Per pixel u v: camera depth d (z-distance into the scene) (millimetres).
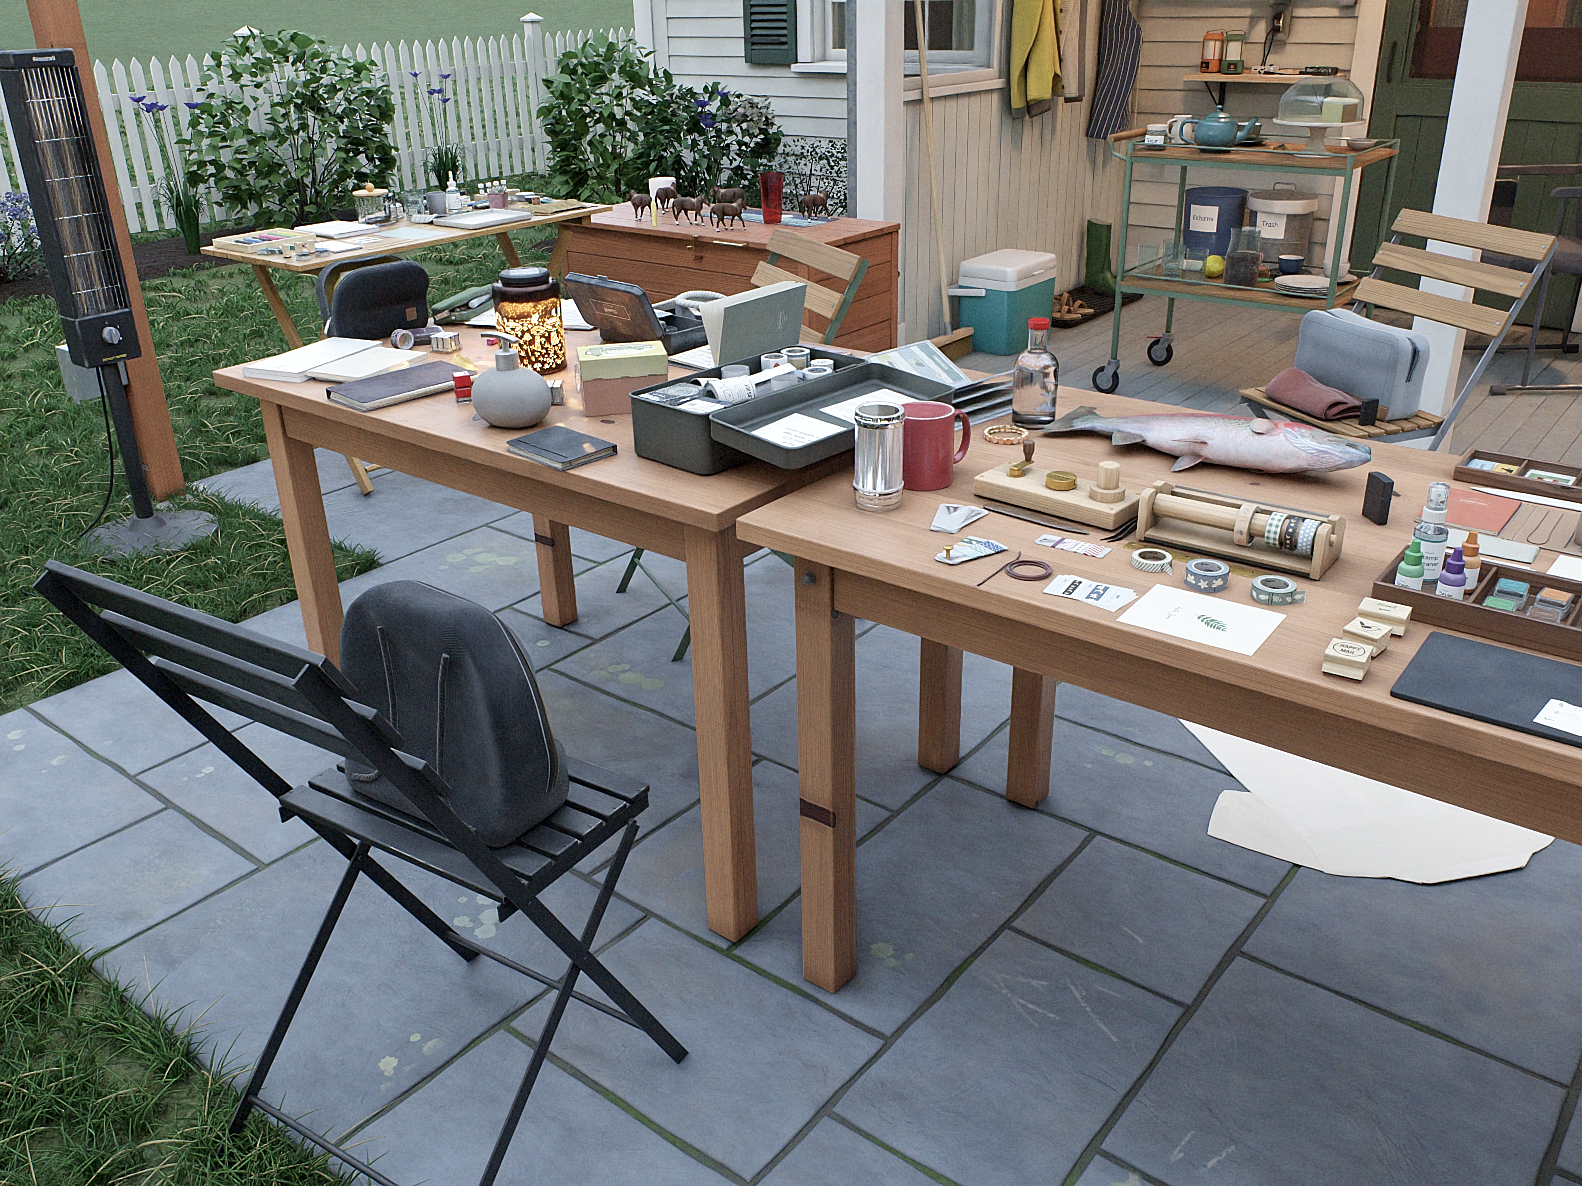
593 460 1841
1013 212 5508
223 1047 1851
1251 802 2332
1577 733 1121
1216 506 1494
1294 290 4190
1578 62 5092
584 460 1838
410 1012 1908
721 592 1783
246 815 2375
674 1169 1644
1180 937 2019
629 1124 1711
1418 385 2837
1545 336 5232
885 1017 1877
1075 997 1905
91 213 3296
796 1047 1828
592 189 7090
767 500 1730
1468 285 2874
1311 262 5847
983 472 1766
